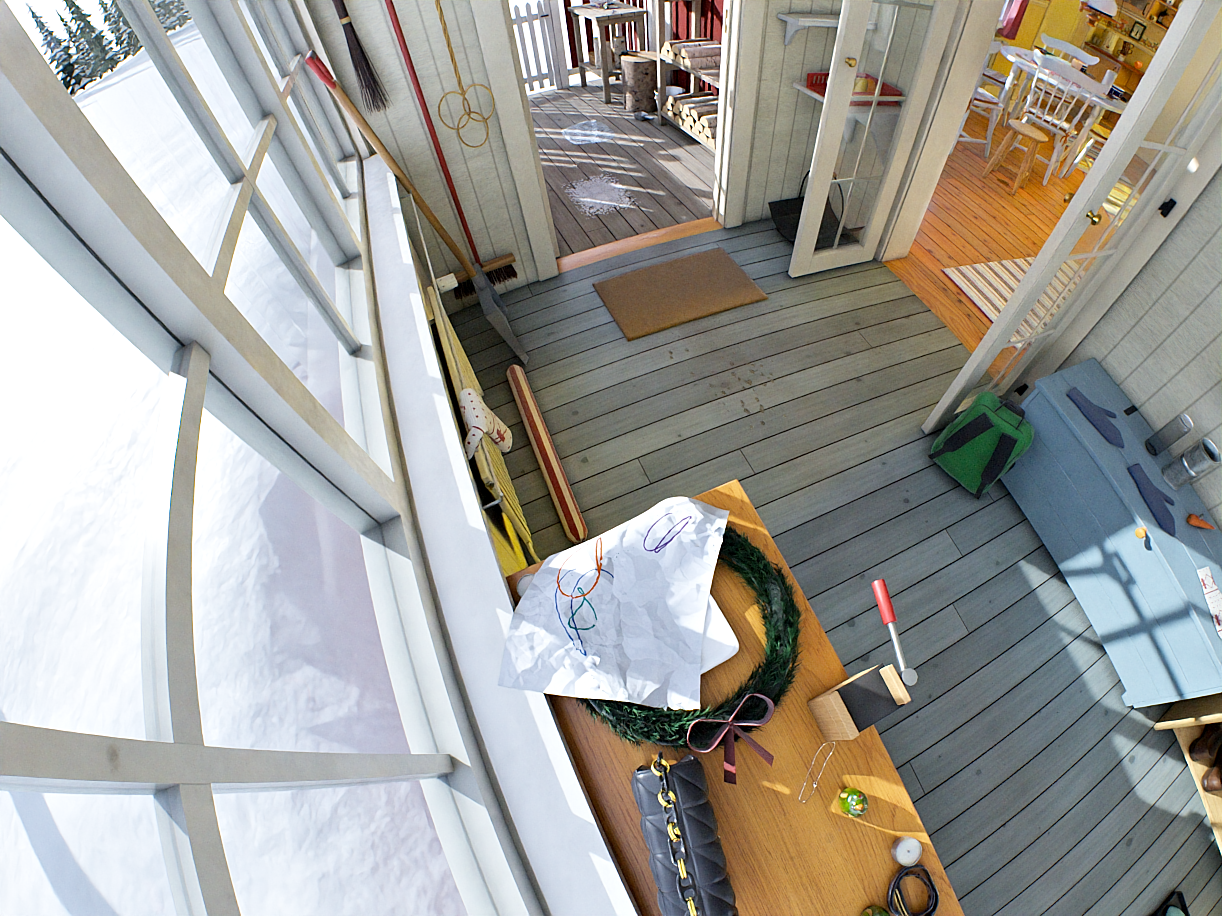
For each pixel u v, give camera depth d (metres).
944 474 1.657
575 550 0.695
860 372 1.837
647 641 0.647
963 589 1.497
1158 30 2.069
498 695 0.596
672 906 0.422
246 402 0.375
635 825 0.582
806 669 0.646
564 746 0.577
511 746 0.573
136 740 0.161
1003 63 3.000
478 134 1.386
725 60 1.461
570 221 2.290
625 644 0.638
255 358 0.359
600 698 0.587
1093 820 1.186
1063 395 1.236
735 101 1.590
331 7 0.795
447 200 1.568
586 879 0.515
